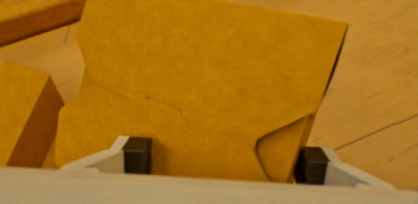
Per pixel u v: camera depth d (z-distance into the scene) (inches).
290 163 4.96
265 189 3.64
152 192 3.50
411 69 12.47
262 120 4.94
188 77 5.57
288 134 4.97
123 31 6.27
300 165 5.69
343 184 4.85
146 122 5.95
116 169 5.11
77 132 6.79
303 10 13.36
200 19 5.56
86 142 6.69
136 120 6.06
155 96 5.85
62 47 12.58
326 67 4.58
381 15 13.34
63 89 11.95
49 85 9.66
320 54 4.64
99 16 6.55
